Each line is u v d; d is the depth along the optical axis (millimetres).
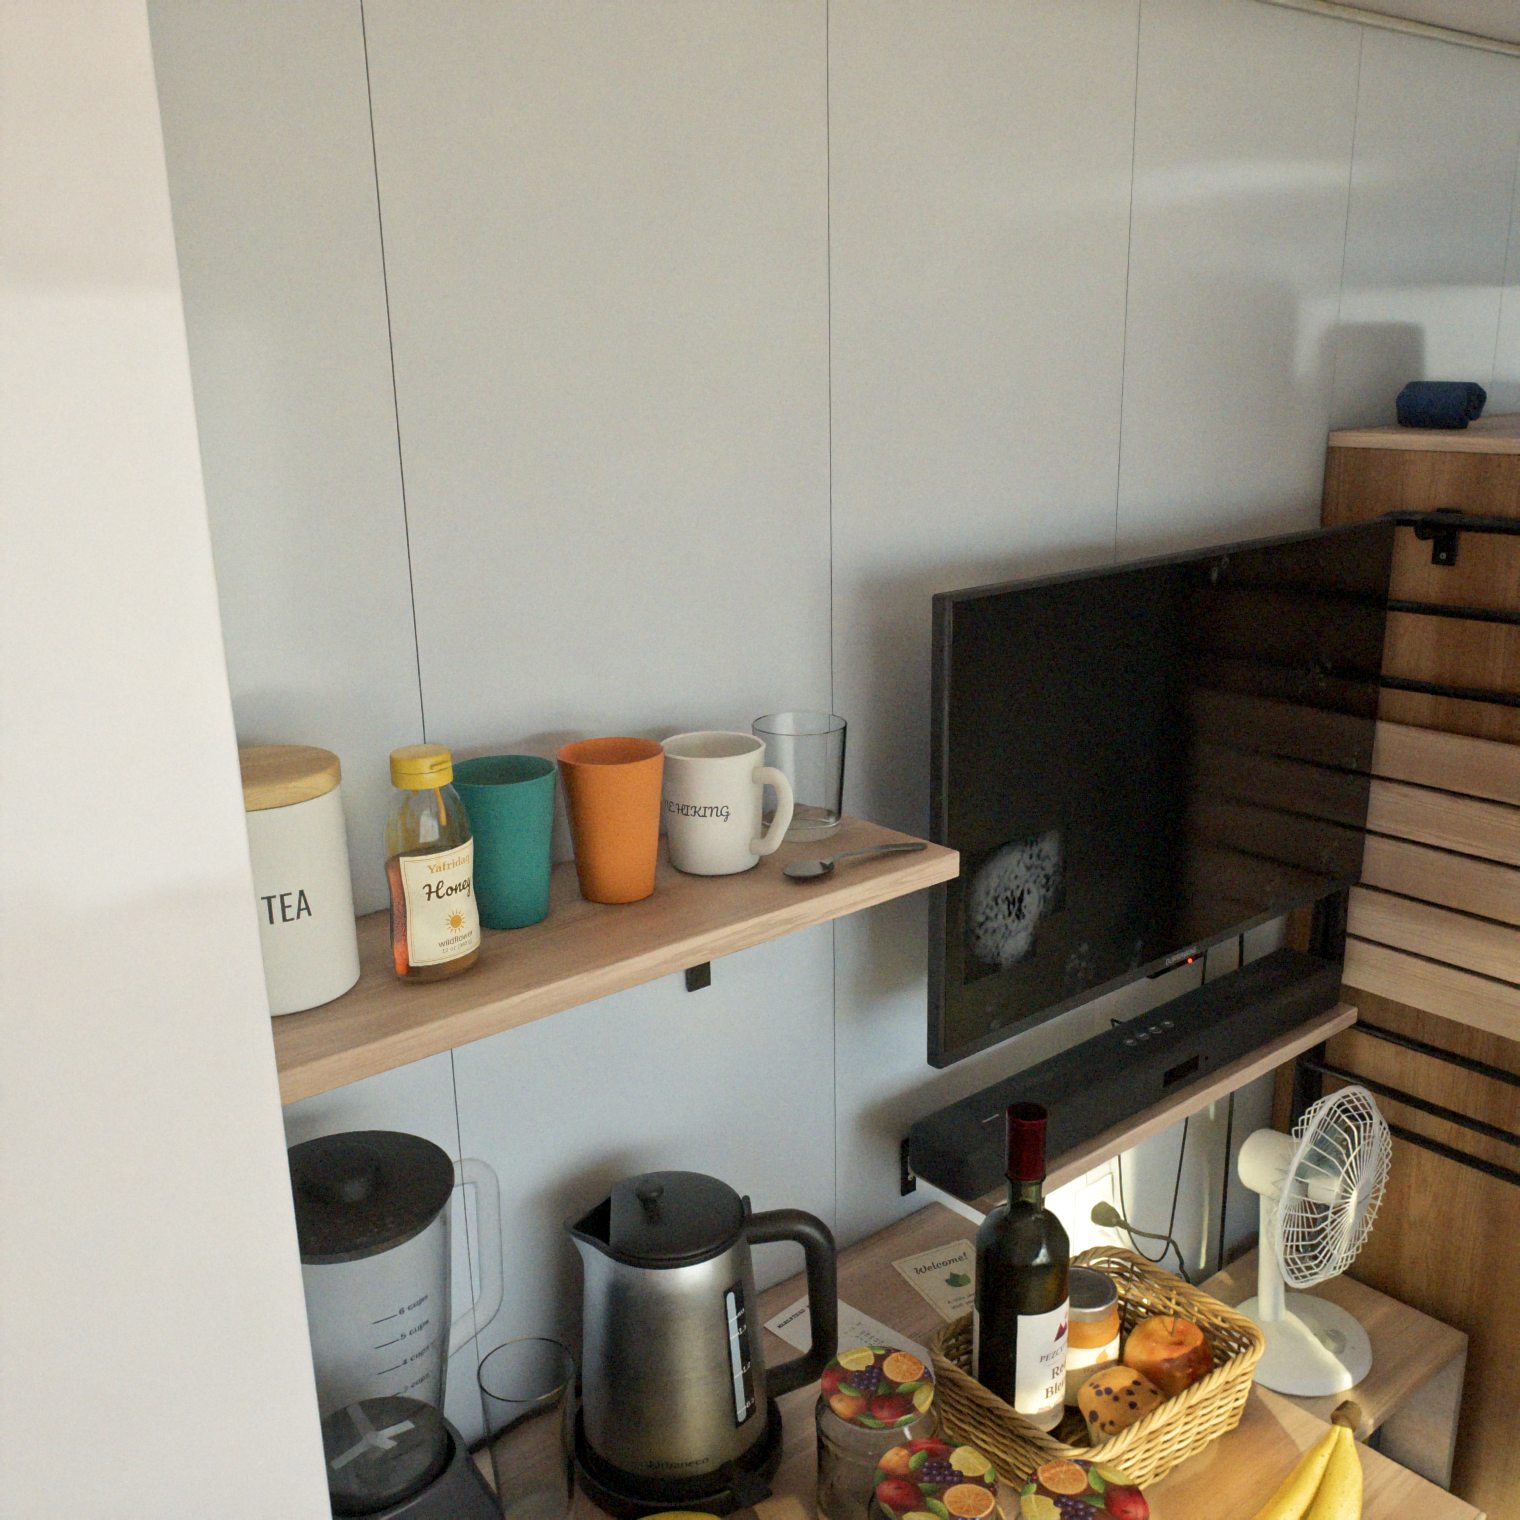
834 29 1208
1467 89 1842
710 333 1191
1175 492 1626
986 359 1397
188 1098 425
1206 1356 1255
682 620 1231
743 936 1070
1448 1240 1879
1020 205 1385
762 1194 1432
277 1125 444
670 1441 1161
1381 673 1801
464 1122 1193
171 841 407
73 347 366
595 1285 1168
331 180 974
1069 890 1393
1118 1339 1272
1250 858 1589
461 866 970
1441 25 1746
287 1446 469
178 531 391
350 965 962
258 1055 436
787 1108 1430
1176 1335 1273
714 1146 1378
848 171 1247
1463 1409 1909
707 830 1142
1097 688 1358
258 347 966
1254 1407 1288
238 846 419
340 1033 906
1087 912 1419
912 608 1401
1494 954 1715
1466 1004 1756
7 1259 401
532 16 1040
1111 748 1390
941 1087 1575
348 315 999
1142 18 1440
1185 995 1684
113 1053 408
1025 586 1266
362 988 969
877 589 1367
